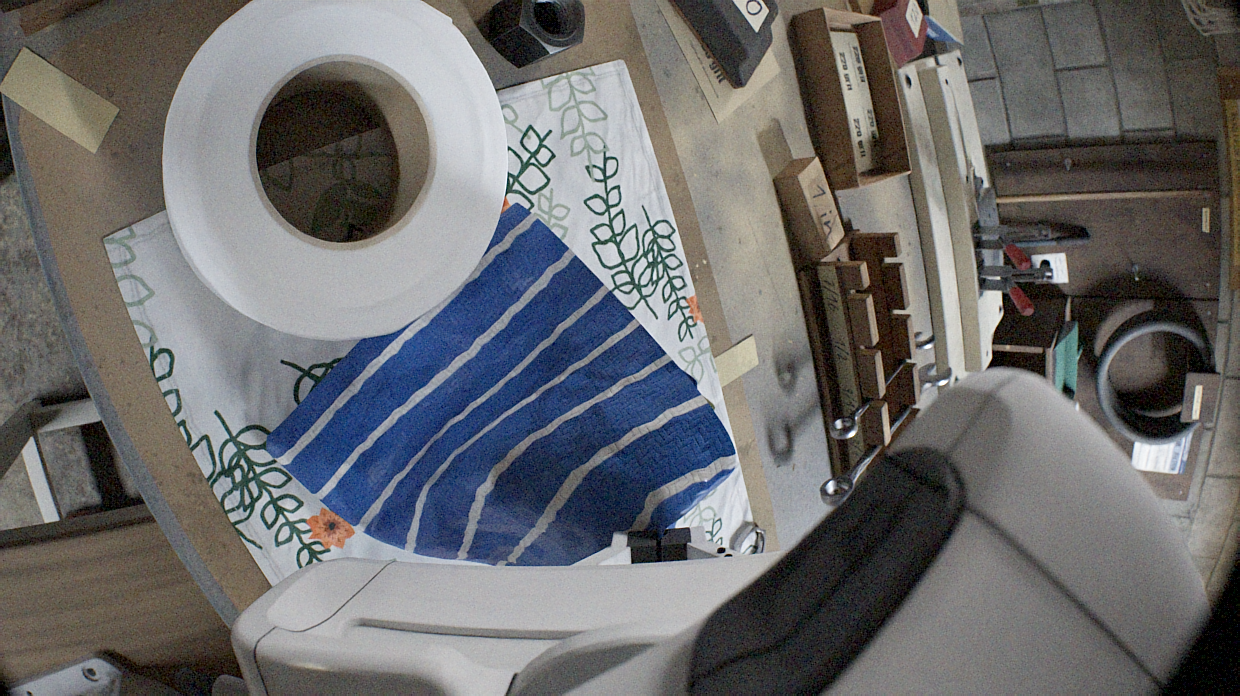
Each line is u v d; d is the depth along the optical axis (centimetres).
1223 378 120.8
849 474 51.7
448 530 27.8
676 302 43.6
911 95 63.8
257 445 27.3
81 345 22.1
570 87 38.1
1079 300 161.9
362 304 25.3
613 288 40.3
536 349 30.0
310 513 28.8
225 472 26.3
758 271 49.2
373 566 16.3
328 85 27.9
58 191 21.1
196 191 21.0
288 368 28.4
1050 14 137.2
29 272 79.7
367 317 25.5
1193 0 90.5
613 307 29.1
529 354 30.1
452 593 14.7
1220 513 124.1
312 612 13.0
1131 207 137.0
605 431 23.4
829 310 52.6
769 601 5.5
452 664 9.9
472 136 28.2
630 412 23.7
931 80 64.4
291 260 23.5
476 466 25.7
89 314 22.3
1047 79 147.4
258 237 22.7
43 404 80.9
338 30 24.2
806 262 53.3
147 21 23.2
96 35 21.5
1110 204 142.9
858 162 57.9
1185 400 122.0
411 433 30.9
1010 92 159.4
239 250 22.2
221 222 21.8
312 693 9.7
